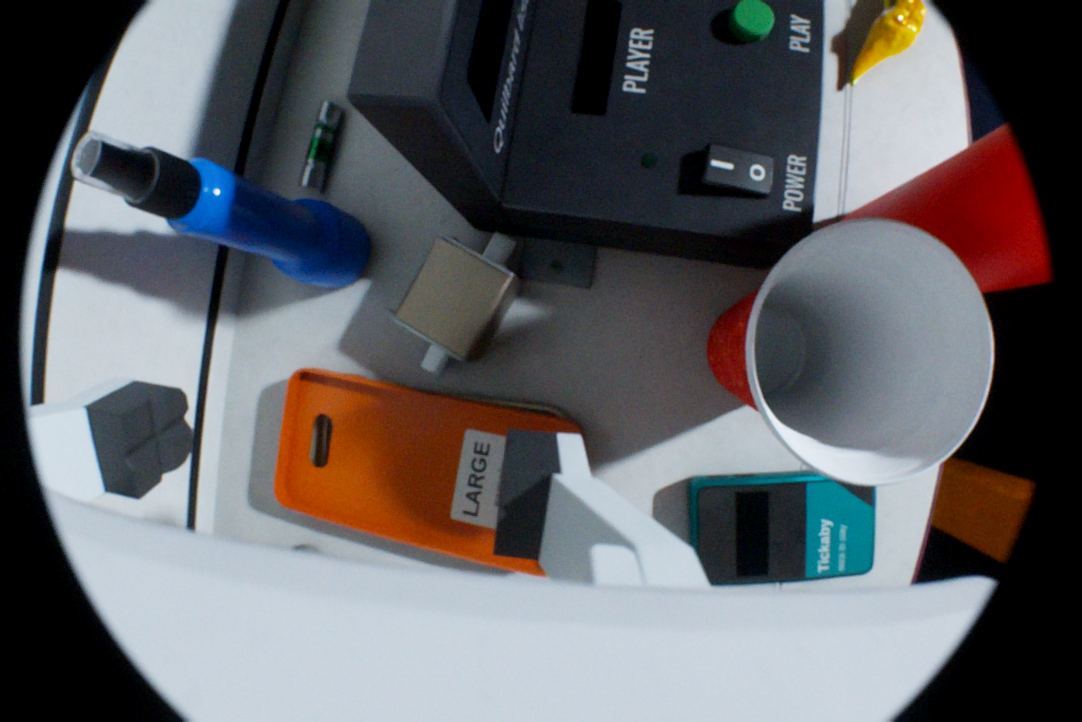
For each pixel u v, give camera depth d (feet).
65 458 0.213
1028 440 3.263
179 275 0.729
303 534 0.854
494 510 0.767
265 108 0.850
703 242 0.651
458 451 0.776
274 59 0.839
